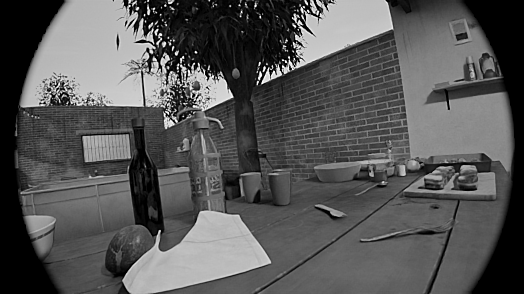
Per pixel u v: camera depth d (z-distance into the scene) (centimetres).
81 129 659.2
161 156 835.3
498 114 159.4
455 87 176.7
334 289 26.6
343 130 280.4
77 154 647.8
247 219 60.4
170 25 291.5
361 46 251.6
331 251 37.0
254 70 343.9
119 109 742.8
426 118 208.8
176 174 362.7
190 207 372.5
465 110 181.8
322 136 304.6
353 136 271.0
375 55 240.7
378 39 235.8
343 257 34.4
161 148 837.1
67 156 627.4
